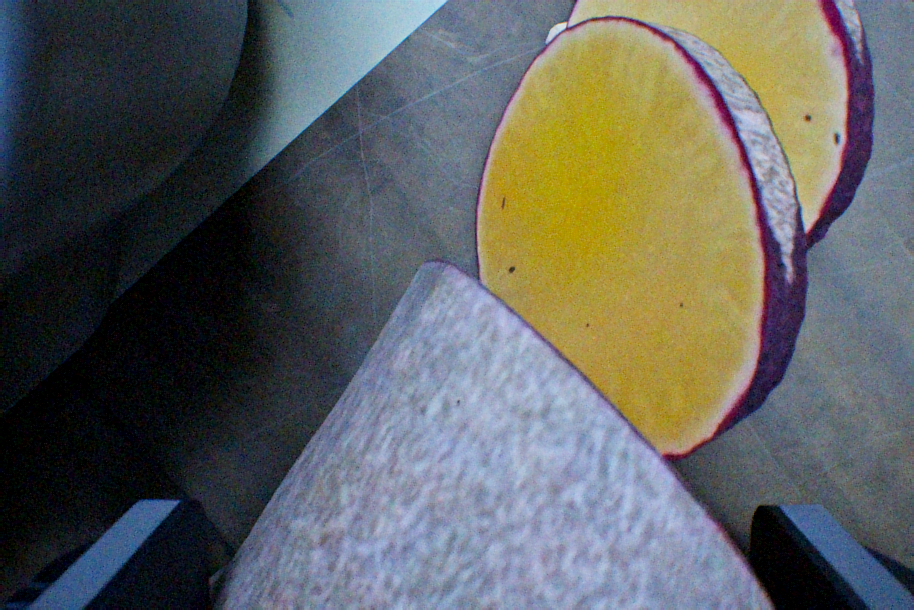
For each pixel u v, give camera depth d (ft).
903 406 0.473
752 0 0.342
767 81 0.337
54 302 0.380
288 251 0.525
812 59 0.319
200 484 0.584
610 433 0.259
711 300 0.304
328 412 0.549
